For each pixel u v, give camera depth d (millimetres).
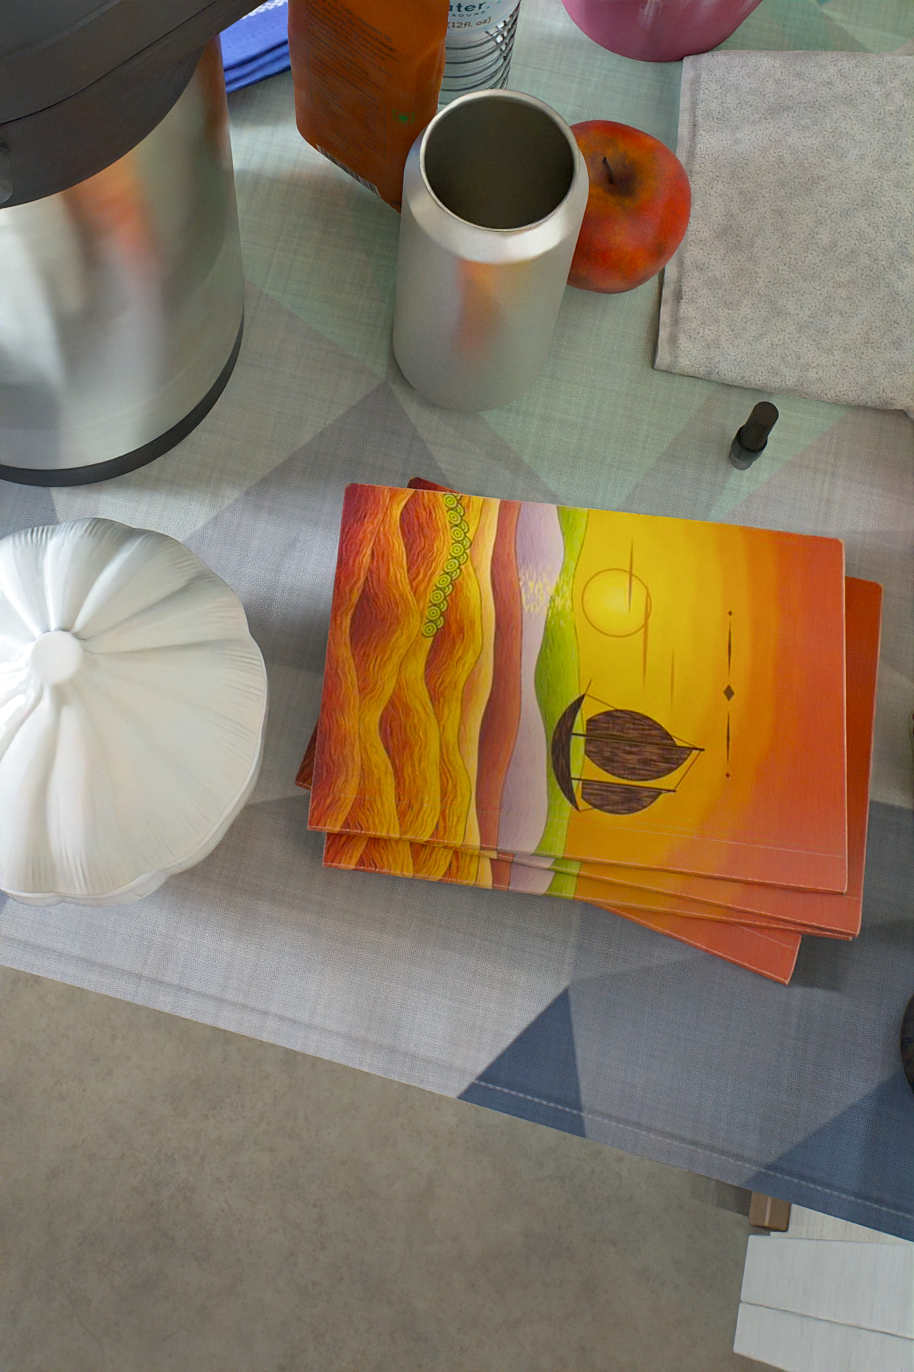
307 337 845
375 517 769
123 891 679
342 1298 1369
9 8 510
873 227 837
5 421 742
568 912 748
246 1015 733
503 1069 726
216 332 770
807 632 751
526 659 746
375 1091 1421
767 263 847
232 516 812
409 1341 1359
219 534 809
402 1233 1384
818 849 719
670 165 807
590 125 815
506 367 782
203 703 673
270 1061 1429
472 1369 1352
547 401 833
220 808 685
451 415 830
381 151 789
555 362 840
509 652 747
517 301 723
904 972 740
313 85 786
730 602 755
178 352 742
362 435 827
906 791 767
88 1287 1372
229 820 700
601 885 733
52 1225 1387
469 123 733
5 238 602
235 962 741
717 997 736
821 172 848
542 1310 1366
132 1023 1439
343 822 723
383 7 707
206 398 807
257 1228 1386
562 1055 728
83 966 740
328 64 759
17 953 742
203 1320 1364
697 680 743
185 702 668
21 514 812
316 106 801
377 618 753
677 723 737
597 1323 1363
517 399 833
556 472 820
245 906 749
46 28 518
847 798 736
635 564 761
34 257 618
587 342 844
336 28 731
